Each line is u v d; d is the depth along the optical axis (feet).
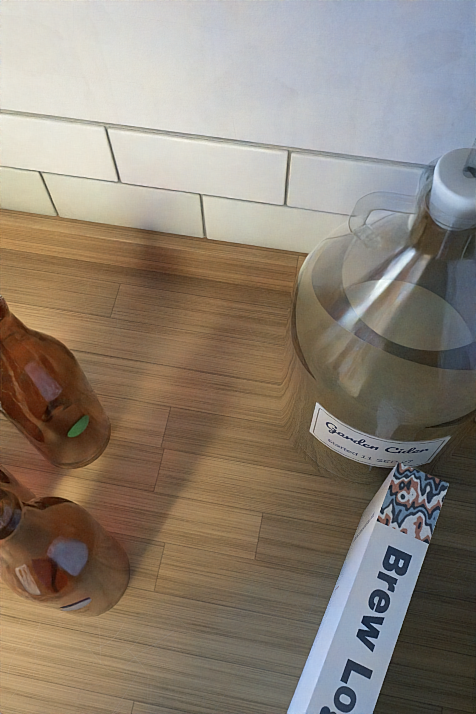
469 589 1.881
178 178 1.945
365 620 1.370
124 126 1.818
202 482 2.026
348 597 1.389
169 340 2.233
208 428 2.099
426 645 1.822
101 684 1.798
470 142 1.648
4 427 2.114
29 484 2.034
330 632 1.454
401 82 1.528
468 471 2.024
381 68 1.504
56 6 1.520
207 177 1.917
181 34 1.524
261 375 2.172
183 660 1.819
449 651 1.815
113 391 2.159
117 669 1.813
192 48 1.553
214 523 1.973
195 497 2.007
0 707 1.779
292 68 1.550
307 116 1.672
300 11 1.415
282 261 2.162
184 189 1.985
